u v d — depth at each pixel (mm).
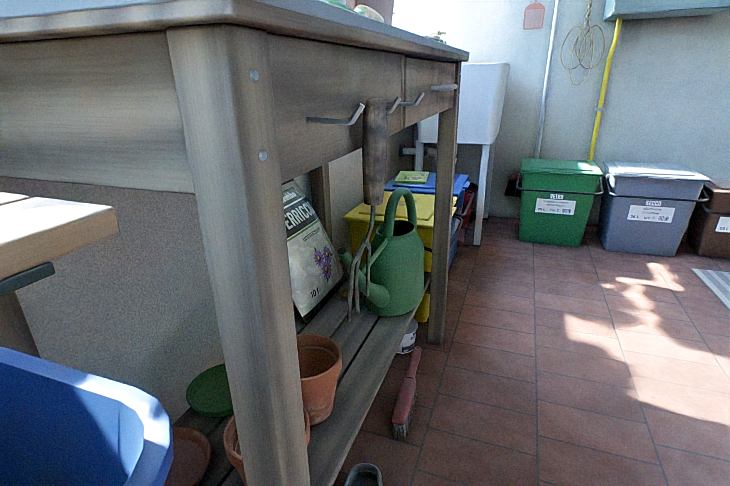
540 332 1371
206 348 935
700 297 1558
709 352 1255
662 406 1058
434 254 1212
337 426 724
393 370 1210
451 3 2176
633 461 911
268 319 312
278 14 253
